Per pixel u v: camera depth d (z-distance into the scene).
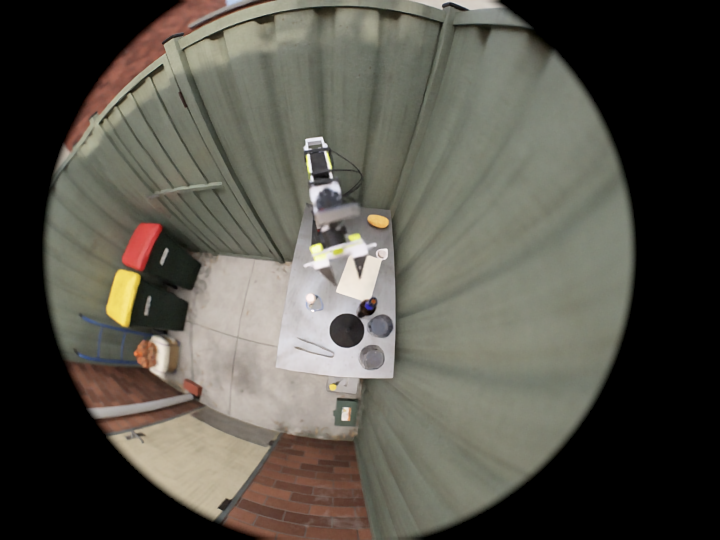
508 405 0.130
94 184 0.549
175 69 0.259
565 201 0.109
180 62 0.244
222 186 0.878
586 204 0.076
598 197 0.056
